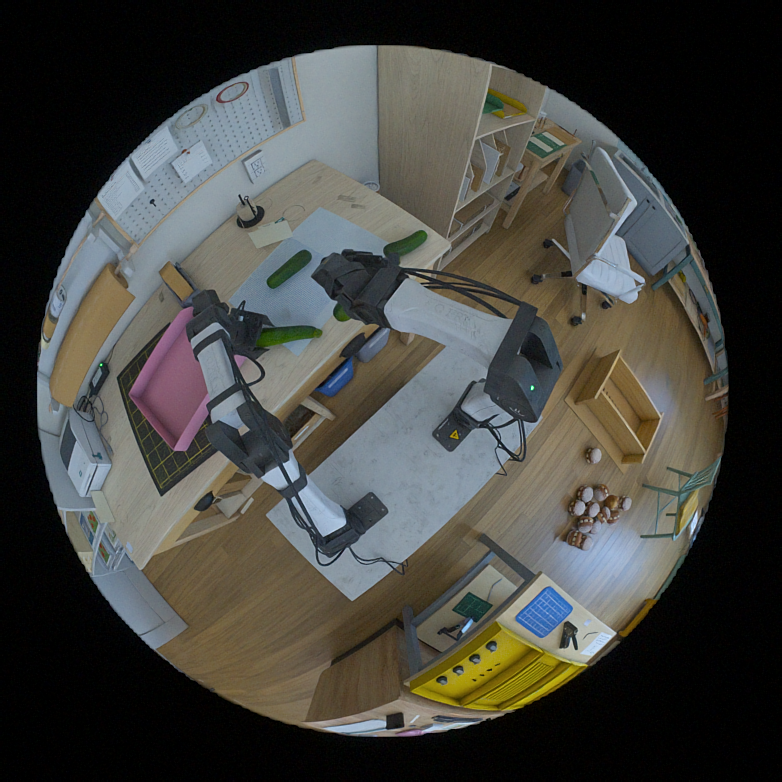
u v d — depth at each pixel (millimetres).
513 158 1190
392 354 1721
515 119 814
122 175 327
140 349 798
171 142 395
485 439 760
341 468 750
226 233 868
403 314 407
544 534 1532
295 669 1355
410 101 744
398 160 1115
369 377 1699
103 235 447
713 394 1470
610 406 1451
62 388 503
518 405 376
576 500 1533
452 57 385
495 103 719
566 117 1400
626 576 1426
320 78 559
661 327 1776
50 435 565
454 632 1219
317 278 471
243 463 462
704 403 1654
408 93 705
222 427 417
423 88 644
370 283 443
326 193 890
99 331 572
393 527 723
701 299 1512
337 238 852
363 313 456
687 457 1574
